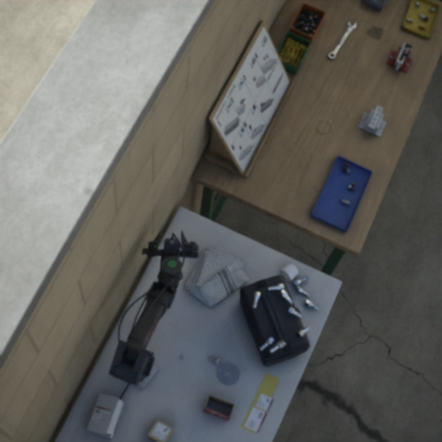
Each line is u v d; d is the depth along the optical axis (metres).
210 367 2.658
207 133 2.846
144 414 2.585
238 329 2.713
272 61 2.936
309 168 2.956
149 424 2.574
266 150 2.971
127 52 1.833
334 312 3.679
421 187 3.949
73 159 1.724
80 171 1.714
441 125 4.091
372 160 2.987
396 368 3.599
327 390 3.542
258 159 2.955
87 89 1.790
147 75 1.814
